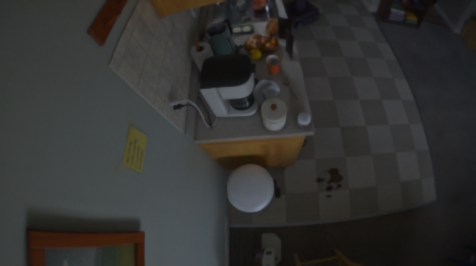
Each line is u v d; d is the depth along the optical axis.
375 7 2.029
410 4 1.547
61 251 0.278
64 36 0.303
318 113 1.878
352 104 1.820
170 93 0.833
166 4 0.656
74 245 0.302
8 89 0.192
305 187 1.708
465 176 1.202
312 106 1.913
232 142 1.113
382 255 1.329
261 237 1.664
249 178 1.226
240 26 1.238
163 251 0.687
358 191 1.575
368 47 1.967
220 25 0.986
